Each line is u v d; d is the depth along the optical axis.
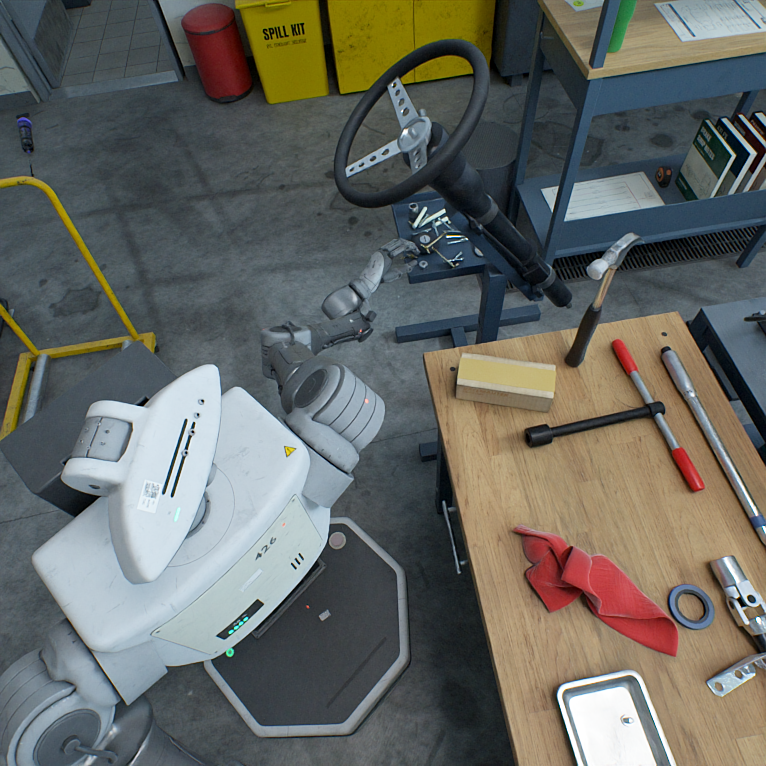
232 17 2.952
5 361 2.328
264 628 1.449
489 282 1.437
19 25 3.148
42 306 2.480
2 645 1.726
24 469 0.633
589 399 1.082
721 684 0.816
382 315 2.311
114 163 3.004
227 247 2.594
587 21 1.613
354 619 1.452
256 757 1.523
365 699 1.354
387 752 1.507
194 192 2.824
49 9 3.532
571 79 1.627
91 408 0.493
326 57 3.401
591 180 2.275
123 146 3.081
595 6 1.651
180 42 3.213
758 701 0.802
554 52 1.713
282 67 3.020
